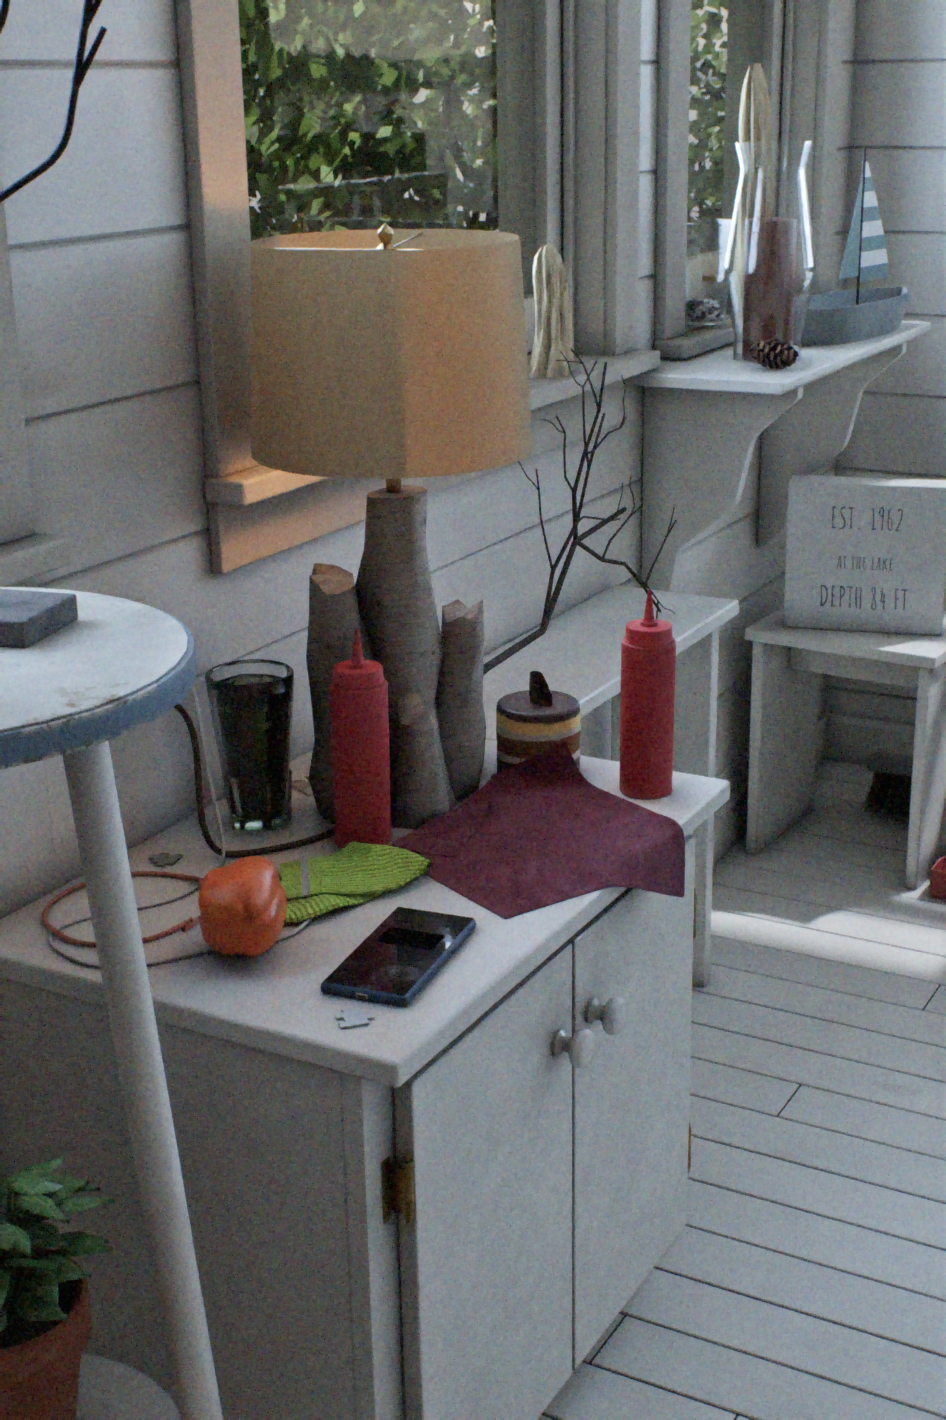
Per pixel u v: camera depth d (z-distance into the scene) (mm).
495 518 2281
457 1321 1533
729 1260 2063
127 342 1636
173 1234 1277
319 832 1764
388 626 1742
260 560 1860
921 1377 1872
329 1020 1410
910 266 3230
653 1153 1881
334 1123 1401
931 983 2681
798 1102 2377
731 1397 1849
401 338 1570
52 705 1058
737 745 3158
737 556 3029
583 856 1696
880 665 3028
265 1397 1528
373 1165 1409
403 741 1736
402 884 1626
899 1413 1822
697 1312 1977
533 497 2362
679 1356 1909
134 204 1618
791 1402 1840
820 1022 2576
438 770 1757
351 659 1729
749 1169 2234
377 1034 1388
